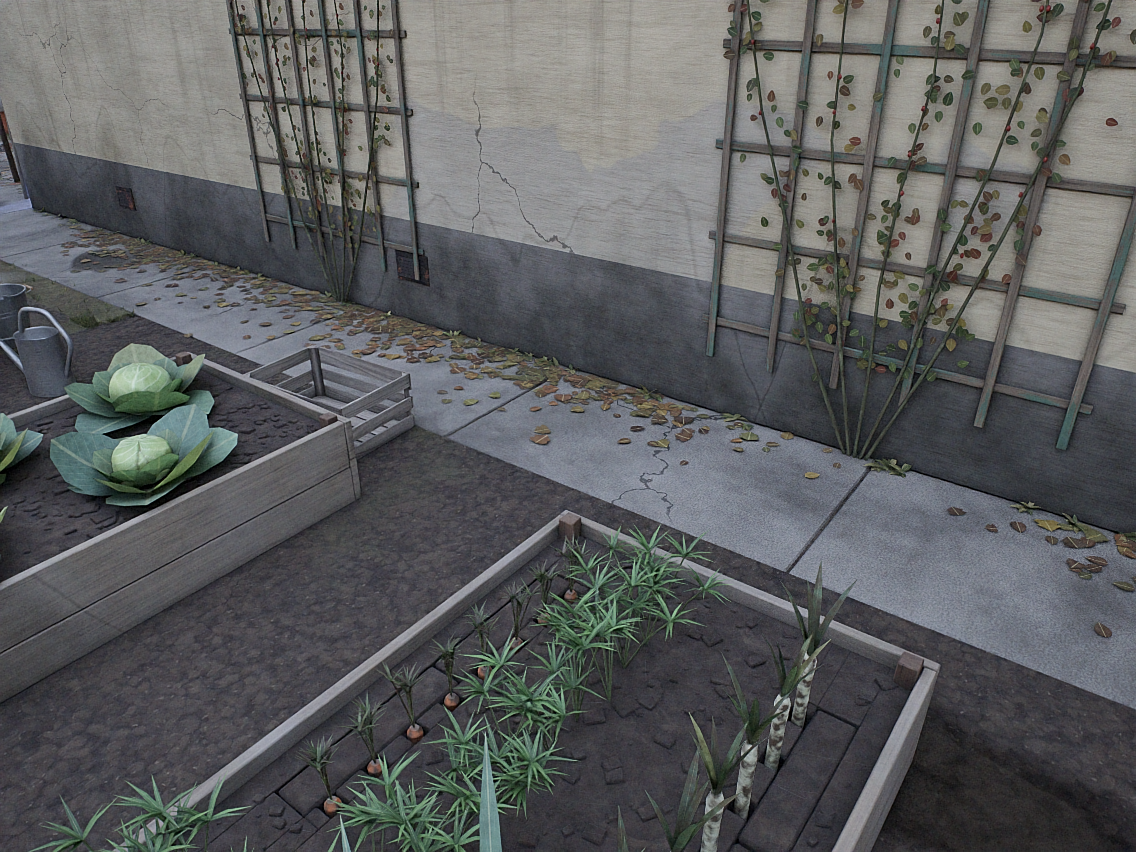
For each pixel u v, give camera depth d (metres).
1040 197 2.415
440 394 3.617
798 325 3.080
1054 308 2.527
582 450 3.169
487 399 3.570
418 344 4.131
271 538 2.609
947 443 2.903
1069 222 2.414
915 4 2.440
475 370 3.843
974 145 2.490
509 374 3.800
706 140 3.019
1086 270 2.434
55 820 1.746
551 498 2.872
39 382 3.590
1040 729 1.948
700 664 1.789
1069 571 2.483
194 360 3.016
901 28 2.488
